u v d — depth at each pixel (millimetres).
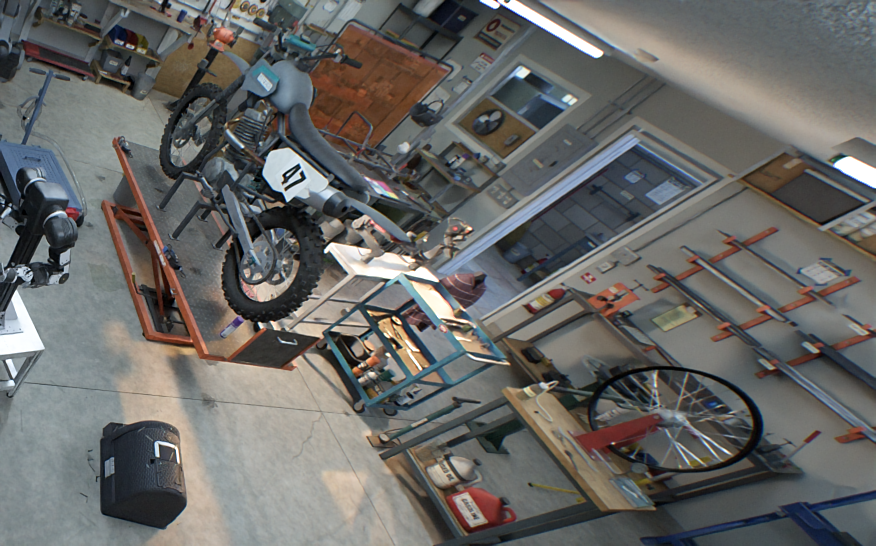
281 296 2615
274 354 2736
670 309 4316
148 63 6444
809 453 3608
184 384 3222
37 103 3877
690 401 3825
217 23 5758
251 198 3121
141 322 3431
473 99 5978
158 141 5646
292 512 2854
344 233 4837
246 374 3514
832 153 2723
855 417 3407
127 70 6488
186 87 6748
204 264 3293
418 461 3261
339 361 3812
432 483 3166
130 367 3147
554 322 5023
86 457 2601
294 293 2547
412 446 3283
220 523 2632
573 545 3580
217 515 2658
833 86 1223
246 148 2899
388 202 4335
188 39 5695
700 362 4126
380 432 3632
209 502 2694
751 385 3878
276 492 2909
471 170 5905
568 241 6976
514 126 5584
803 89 1459
